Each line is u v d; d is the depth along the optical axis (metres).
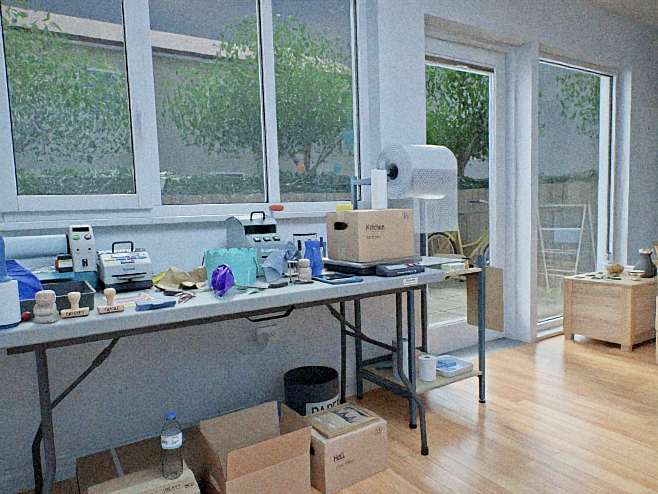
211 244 2.107
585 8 3.533
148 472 1.500
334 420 1.801
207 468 1.580
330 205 2.543
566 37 3.428
